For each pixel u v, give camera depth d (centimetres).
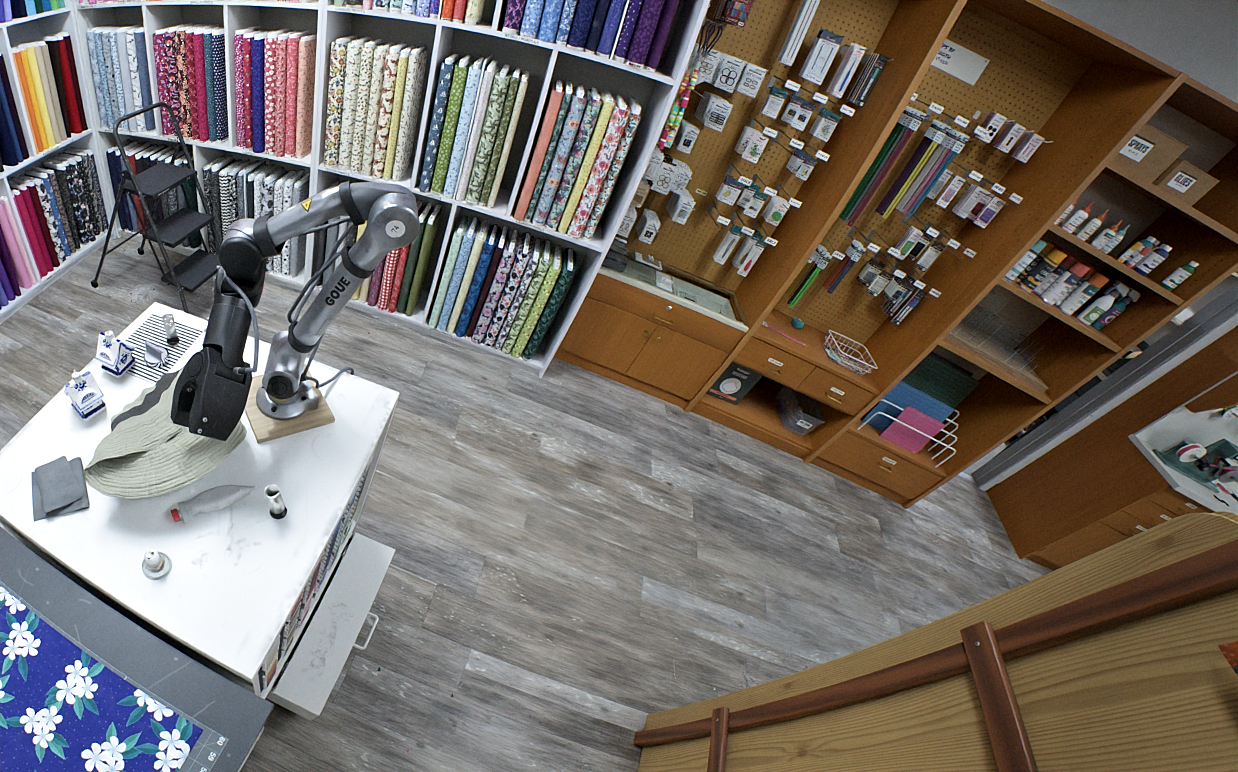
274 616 68.4
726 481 182.9
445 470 194.5
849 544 150.9
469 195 189.6
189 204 246.9
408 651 145.1
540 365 226.8
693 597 147.5
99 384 100.3
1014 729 23.8
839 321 163.7
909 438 146.5
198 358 71.3
